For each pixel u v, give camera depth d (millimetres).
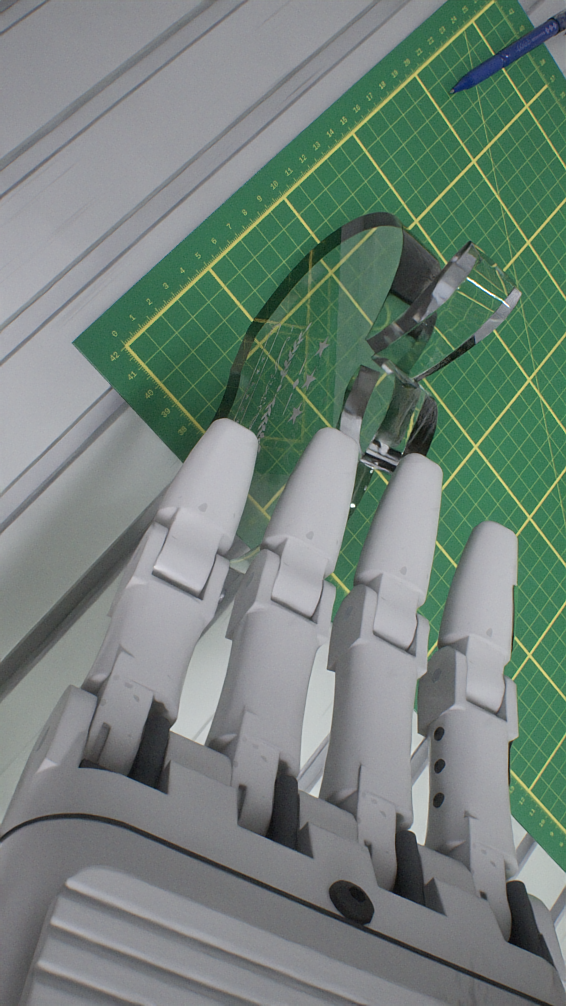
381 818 121
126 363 335
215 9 367
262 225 362
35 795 94
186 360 347
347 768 127
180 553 136
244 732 119
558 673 444
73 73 327
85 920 73
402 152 396
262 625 136
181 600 129
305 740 377
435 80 404
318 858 103
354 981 84
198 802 100
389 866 116
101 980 70
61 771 96
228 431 152
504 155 425
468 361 415
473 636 159
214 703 357
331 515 156
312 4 376
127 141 337
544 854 444
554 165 440
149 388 340
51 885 80
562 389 444
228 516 143
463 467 414
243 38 360
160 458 345
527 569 433
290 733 123
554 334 441
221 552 148
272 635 134
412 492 170
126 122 337
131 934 75
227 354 355
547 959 115
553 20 430
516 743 431
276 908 90
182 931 78
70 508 328
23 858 84
